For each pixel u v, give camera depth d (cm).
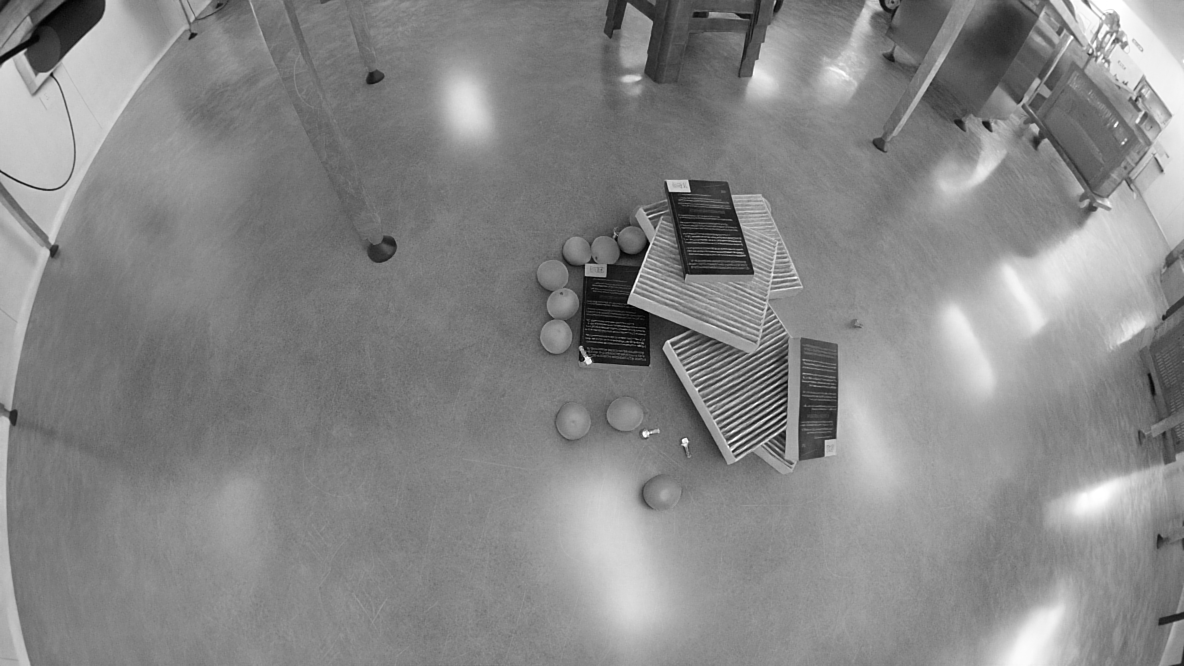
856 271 76.9
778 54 122.4
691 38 120.3
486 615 46.3
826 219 83.2
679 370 60.0
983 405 63.6
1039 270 86.9
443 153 85.1
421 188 79.9
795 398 55.0
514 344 65.1
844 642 44.3
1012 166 117.7
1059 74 183.6
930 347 69.5
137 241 71.2
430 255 72.2
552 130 90.1
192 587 39.9
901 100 86.4
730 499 55.5
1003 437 60.1
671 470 57.3
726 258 58.6
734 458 52.9
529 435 58.6
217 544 44.6
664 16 86.4
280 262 69.9
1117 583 34.4
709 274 57.2
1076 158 112.7
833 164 93.4
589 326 65.0
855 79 122.7
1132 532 40.8
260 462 52.3
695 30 92.2
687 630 46.5
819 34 141.1
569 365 64.0
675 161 87.5
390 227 74.8
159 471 47.8
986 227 91.6
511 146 86.8
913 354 68.5
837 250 79.2
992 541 49.7
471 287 69.5
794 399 55.1
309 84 39.4
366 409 58.4
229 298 65.4
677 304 57.3
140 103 110.2
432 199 78.5
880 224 84.7
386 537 50.0
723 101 101.6
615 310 66.6
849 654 43.2
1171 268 106.8
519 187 80.9
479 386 61.6
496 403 60.5
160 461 48.7
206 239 72.0
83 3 20.7
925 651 41.4
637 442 59.0
